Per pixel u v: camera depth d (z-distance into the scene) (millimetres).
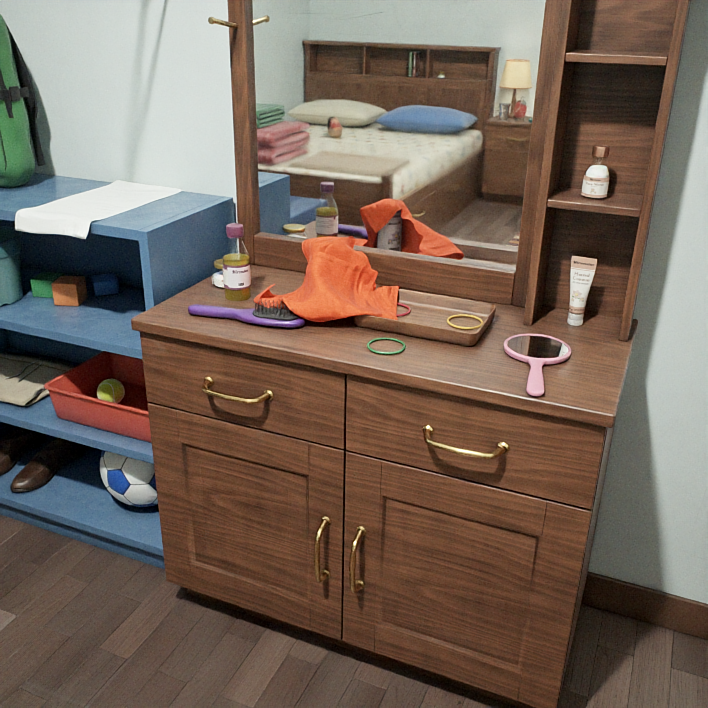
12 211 1605
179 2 1635
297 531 1510
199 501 1587
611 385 1228
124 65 1747
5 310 1797
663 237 1427
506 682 1437
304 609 1579
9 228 1861
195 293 1578
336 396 1342
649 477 1619
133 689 1554
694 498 1597
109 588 1817
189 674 1590
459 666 1468
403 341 1373
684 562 1662
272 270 1719
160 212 1616
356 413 1339
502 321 1466
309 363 1323
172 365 1468
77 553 1929
